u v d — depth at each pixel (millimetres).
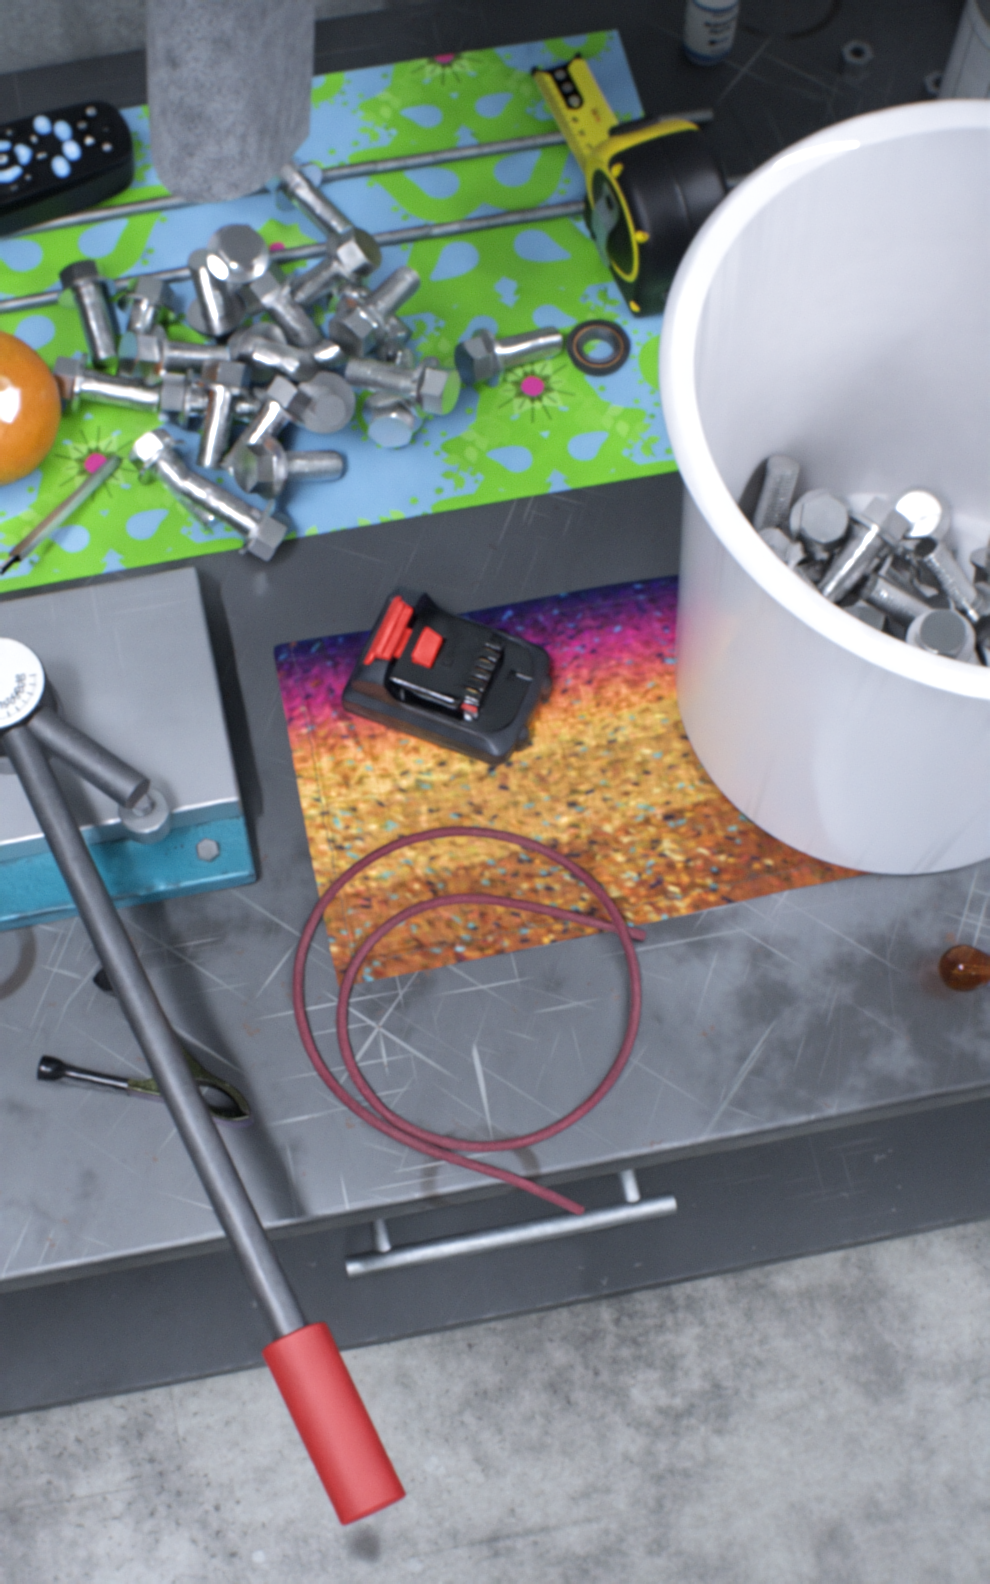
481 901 986
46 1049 970
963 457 1014
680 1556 1743
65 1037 972
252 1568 1743
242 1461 1771
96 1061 968
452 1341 1802
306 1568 1743
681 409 769
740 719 909
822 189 826
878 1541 1745
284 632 1037
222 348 1072
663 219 1018
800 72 1145
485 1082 964
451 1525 1753
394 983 979
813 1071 964
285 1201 947
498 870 995
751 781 957
